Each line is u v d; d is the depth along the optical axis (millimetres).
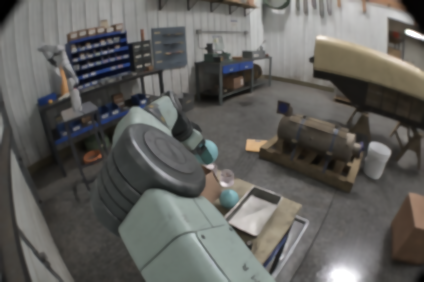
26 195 1258
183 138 575
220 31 4598
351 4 3876
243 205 904
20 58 1837
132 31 3080
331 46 2402
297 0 4807
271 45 6162
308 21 5014
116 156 183
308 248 1456
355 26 4149
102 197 188
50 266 797
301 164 2273
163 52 3679
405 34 4641
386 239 1334
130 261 1433
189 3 3693
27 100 2144
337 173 2039
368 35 4009
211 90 4566
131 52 2899
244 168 2453
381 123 3570
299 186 2116
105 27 2567
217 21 4467
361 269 1172
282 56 6120
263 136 3126
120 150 181
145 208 168
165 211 160
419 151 2005
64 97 2193
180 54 3993
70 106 2719
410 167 2171
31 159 2417
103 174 192
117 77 2596
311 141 2179
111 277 1289
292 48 5778
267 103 4472
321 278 1204
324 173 2092
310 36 5214
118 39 2655
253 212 866
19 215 757
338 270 1225
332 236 1513
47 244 1082
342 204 1814
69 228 1670
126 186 176
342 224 1603
